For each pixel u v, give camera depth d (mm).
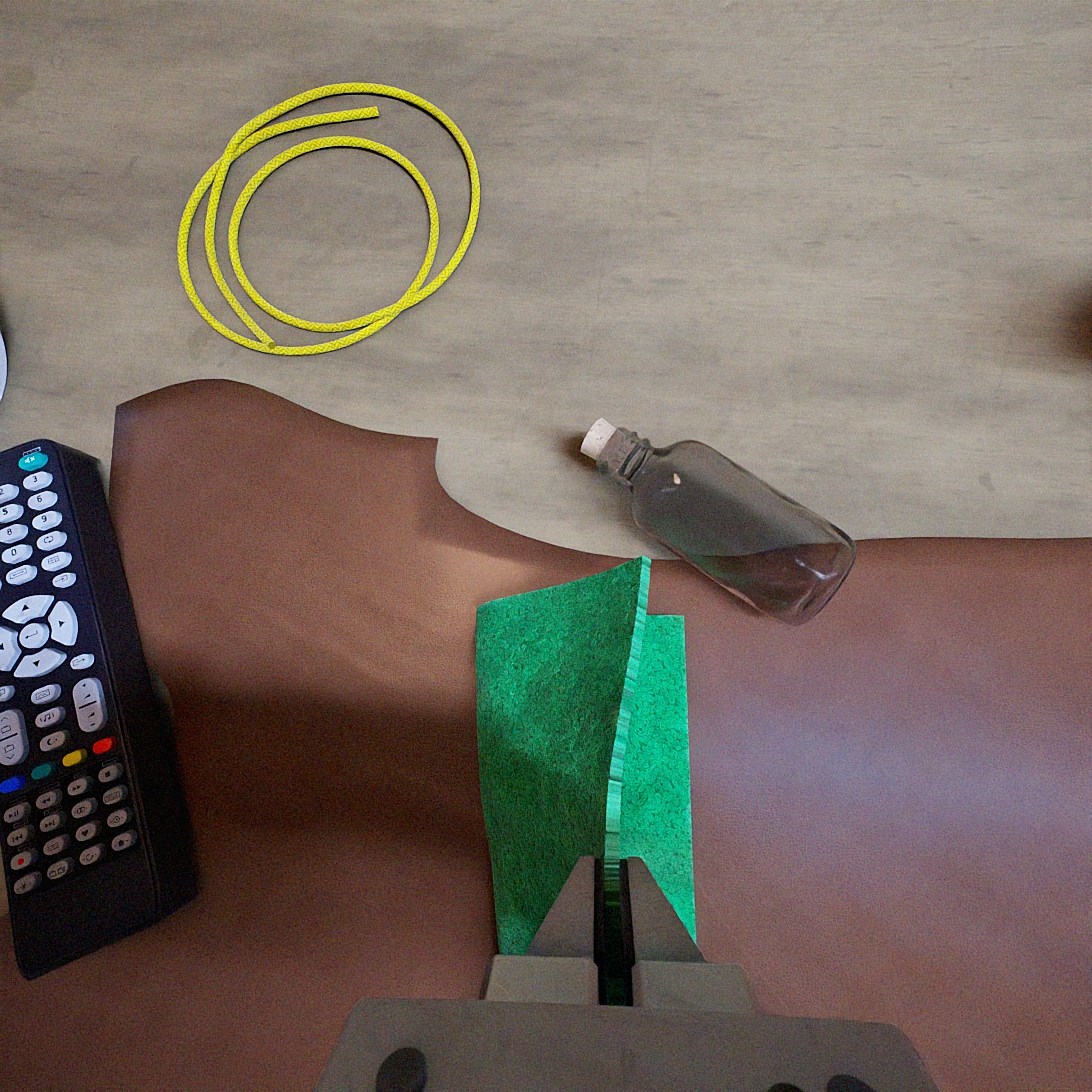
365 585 231
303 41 291
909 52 268
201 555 237
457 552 231
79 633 213
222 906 210
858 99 265
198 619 232
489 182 268
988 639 212
